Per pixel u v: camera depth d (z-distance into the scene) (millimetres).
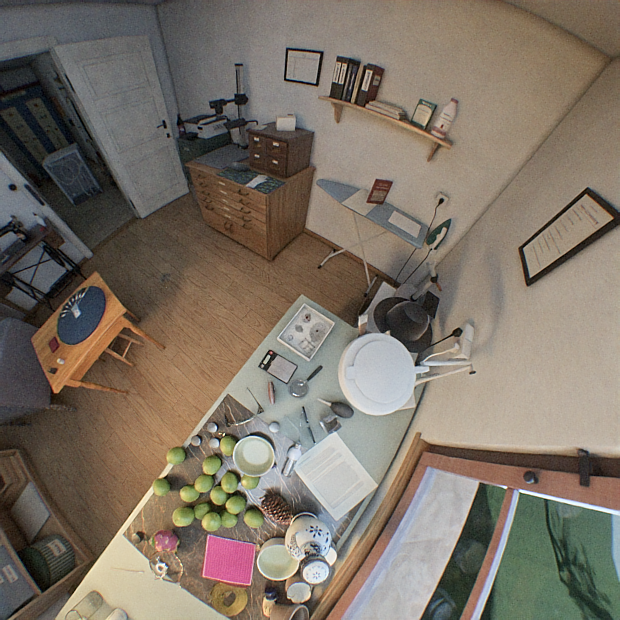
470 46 483
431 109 794
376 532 476
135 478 1053
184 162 1826
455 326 886
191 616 300
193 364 1561
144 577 334
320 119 1261
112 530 811
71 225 2039
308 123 1331
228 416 677
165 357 1539
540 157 604
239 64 963
